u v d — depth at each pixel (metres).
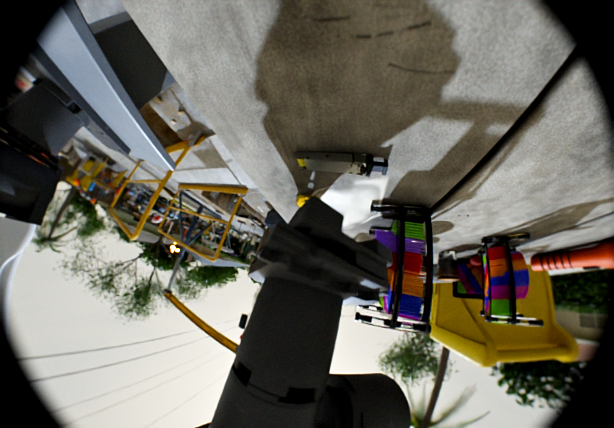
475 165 0.070
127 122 0.080
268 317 0.060
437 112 0.051
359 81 0.054
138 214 7.567
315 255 0.053
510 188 0.060
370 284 0.063
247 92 0.071
